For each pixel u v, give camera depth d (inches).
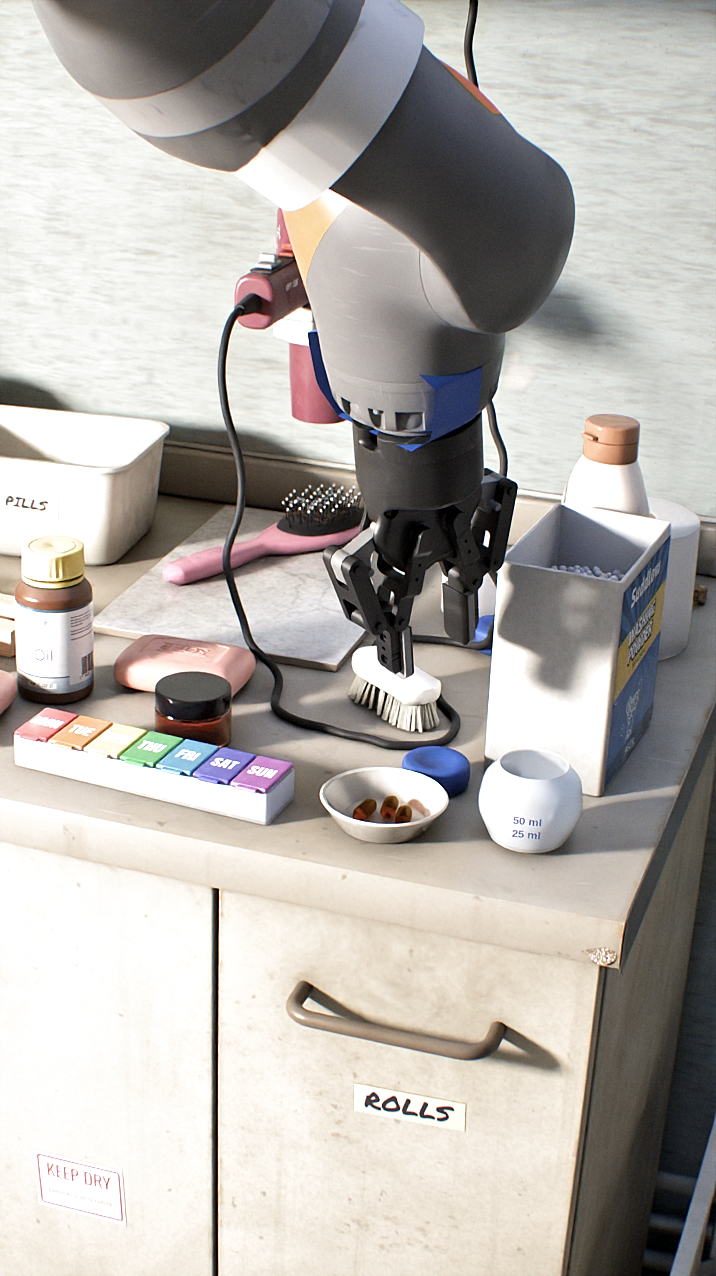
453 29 61.98
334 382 43.16
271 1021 49.87
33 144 67.93
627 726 51.68
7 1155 54.62
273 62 34.12
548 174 39.14
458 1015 48.04
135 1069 51.88
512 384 65.80
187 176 66.63
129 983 50.85
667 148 61.29
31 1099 53.49
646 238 62.58
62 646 53.30
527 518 66.69
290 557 64.64
